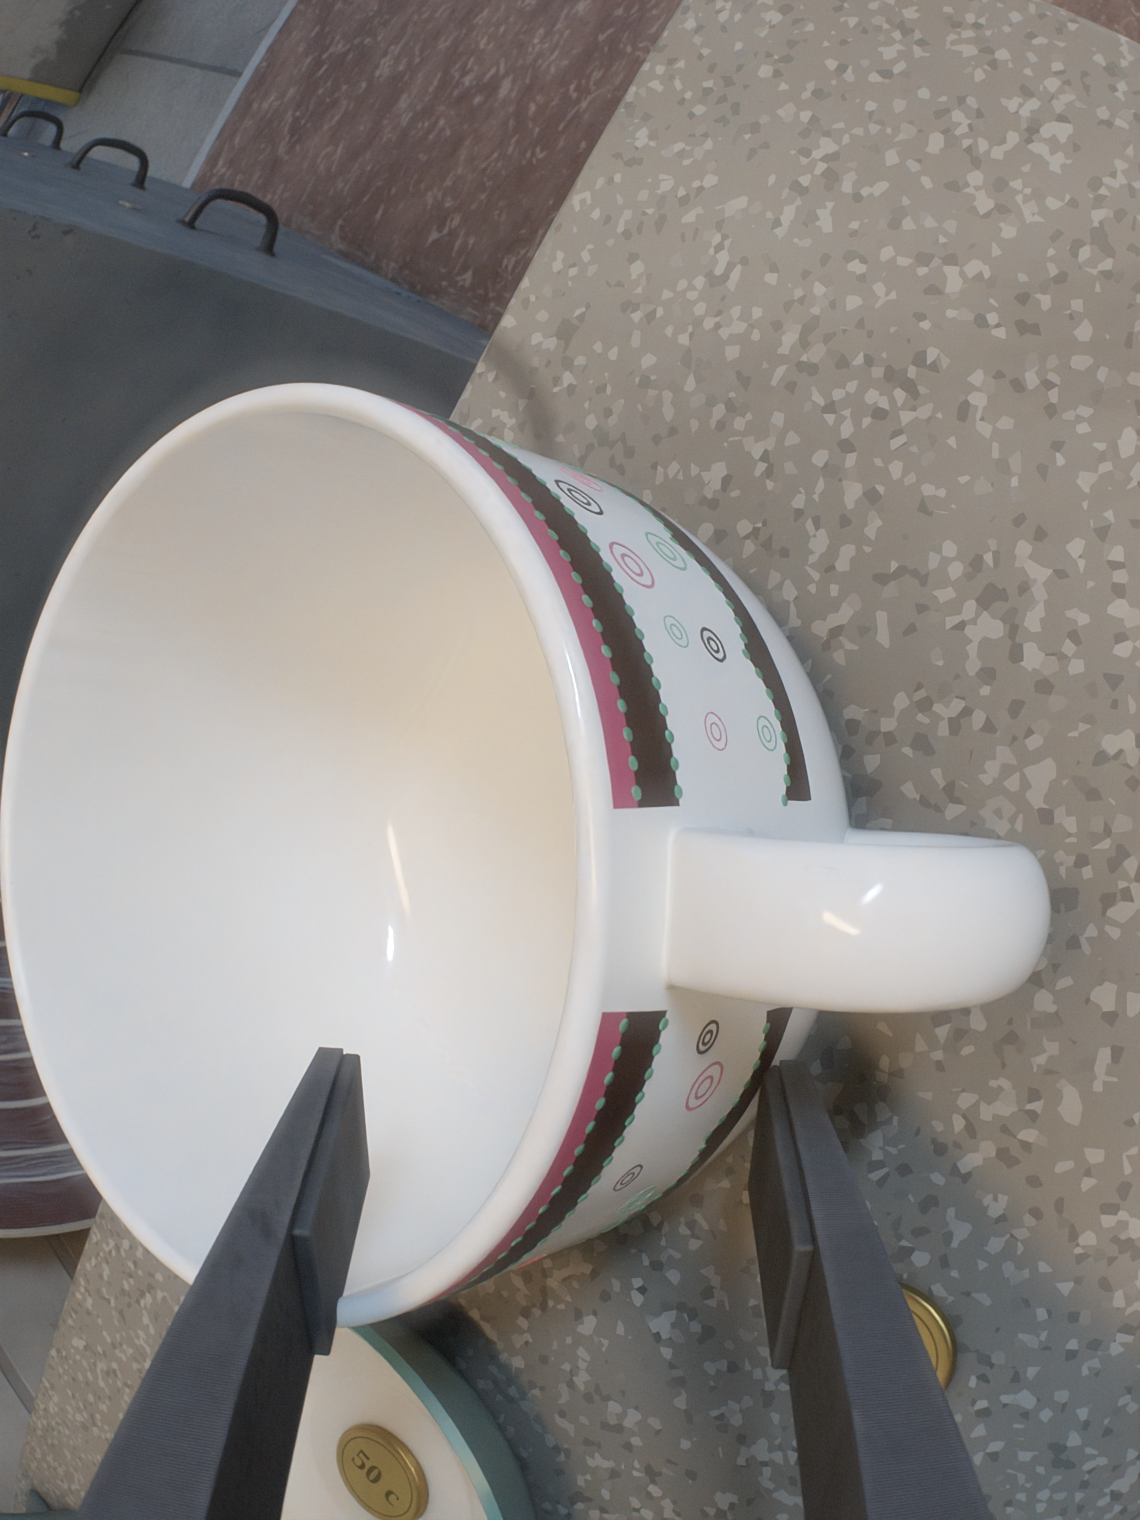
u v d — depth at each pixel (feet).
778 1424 0.587
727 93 0.636
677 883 0.376
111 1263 0.965
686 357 0.650
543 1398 0.681
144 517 0.541
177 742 0.643
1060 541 0.526
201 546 0.576
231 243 3.292
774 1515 0.582
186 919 0.650
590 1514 0.656
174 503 0.540
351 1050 0.674
